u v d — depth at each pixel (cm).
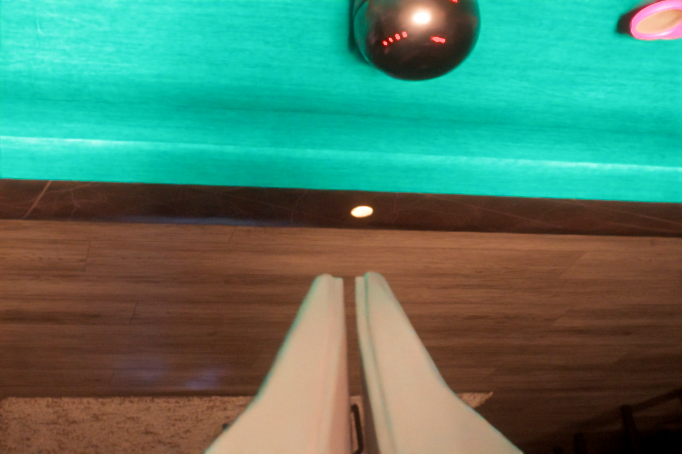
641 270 318.2
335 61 67.3
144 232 265.4
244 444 9.7
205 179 70.1
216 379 369.1
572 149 74.9
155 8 60.9
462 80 70.6
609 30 67.0
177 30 62.9
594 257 306.0
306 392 10.5
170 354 343.3
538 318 345.9
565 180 75.0
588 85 72.5
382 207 76.1
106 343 329.7
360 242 282.3
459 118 74.8
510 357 378.1
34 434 401.6
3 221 253.2
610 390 427.7
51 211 72.0
